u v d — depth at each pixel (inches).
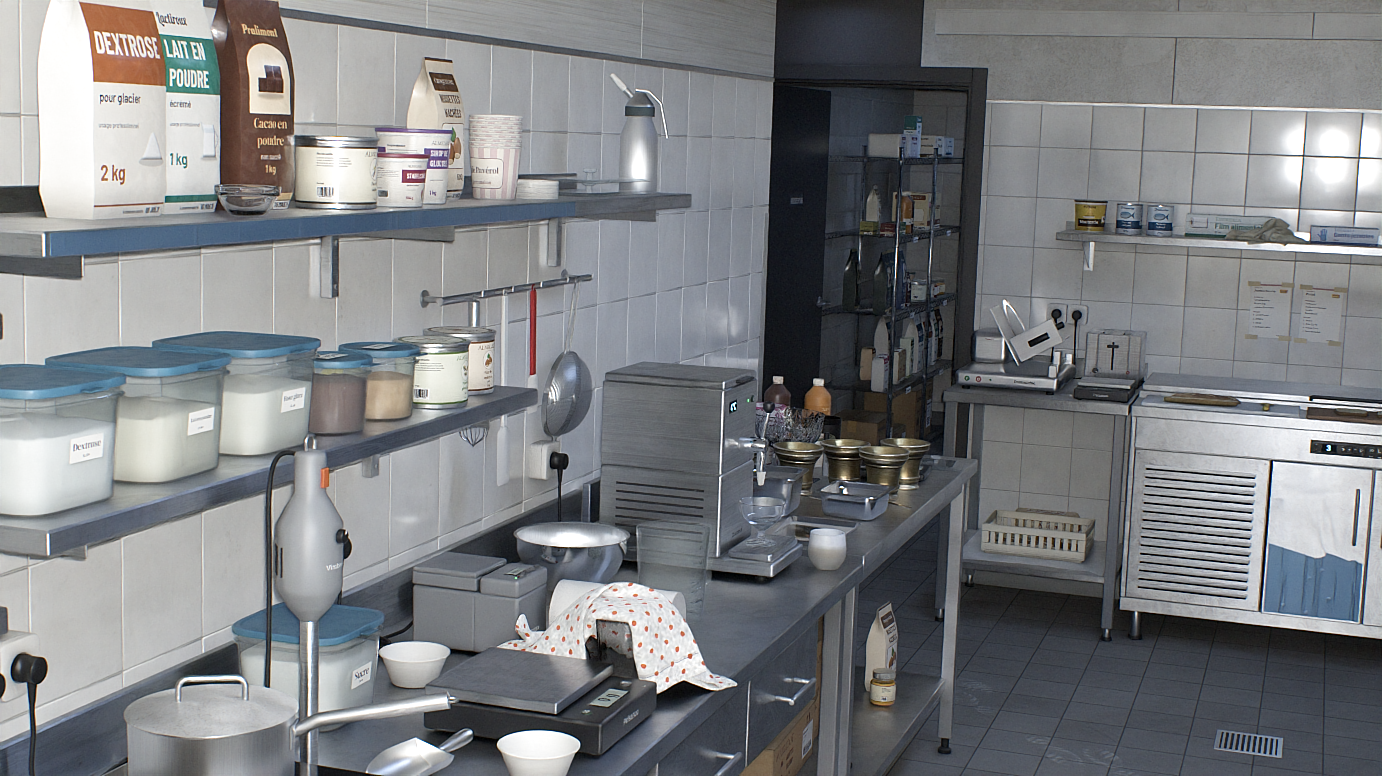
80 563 101.67
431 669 119.29
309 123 120.99
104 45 89.68
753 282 217.57
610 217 157.50
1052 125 289.04
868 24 296.97
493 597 126.45
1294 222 278.62
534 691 110.09
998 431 297.65
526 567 129.80
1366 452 252.99
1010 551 278.90
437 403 120.13
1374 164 273.87
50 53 89.41
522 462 157.73
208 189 100.52
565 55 159.80
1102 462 292.62
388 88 130.53
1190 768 214.46
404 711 87.77
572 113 162.23
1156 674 252.46
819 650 191.13
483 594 126.74
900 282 379.66
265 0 105.16
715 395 150.62
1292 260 279.44
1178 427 261.23
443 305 141.26
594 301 170.49
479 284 147.01
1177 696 242.60
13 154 94.00
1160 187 284.62
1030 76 289.29
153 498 89.14
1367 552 256.10
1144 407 262.31
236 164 102.59
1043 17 285.79
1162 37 281.17
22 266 85.77
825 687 159.17
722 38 199.81
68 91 89.41
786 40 301.85
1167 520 264.19
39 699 99.23
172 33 97.24
